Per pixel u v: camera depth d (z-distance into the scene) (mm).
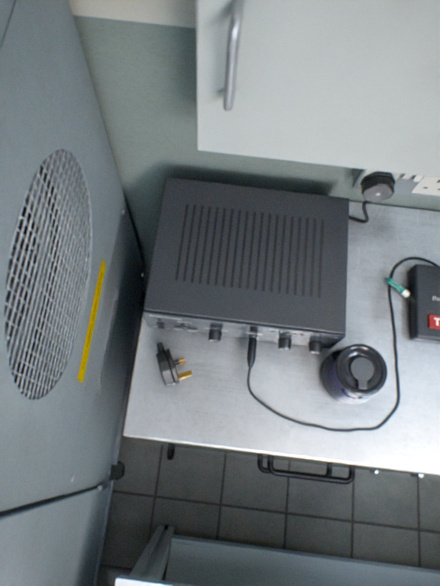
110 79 698
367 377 735
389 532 1512
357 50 446
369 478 1561
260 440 779
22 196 483
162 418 787
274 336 785
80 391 794
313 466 1569
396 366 817
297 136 572
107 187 813
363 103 509
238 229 790
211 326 773
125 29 611
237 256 776
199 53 471
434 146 559
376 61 455
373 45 439
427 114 513
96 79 701
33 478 615
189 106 732
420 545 1502
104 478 1092
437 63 449
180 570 1259
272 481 1552
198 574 1257
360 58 454
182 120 764
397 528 1516
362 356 752
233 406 795
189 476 1552
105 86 712
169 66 661
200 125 574
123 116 772
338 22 421
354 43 439
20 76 448
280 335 775
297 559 1272
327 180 873
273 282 763
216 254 776
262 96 516
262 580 1255
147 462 1562
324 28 428
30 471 600
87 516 931
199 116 559
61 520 747
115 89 716
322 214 802
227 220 795
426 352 830
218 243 782
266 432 783
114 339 1020
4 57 414
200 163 870
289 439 780
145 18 592
